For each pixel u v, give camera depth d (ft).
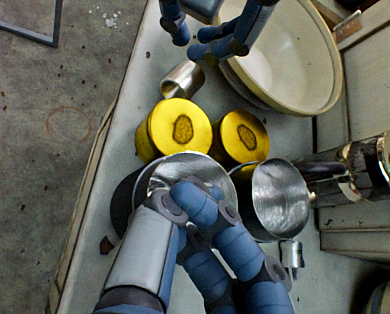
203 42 0.841
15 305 2.855
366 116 1.278
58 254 3.170
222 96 1.277
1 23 3.442
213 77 1.281
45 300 2.993
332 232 1.296
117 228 0.810
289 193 0.941
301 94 1.374
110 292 0.261
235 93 1.324
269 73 1.461
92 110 3.819
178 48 1.224
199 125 0.961
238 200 0.794
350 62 1.454
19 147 3.261
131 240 0.317
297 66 1.450
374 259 1.380
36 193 3.224
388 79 1.235
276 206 0.994
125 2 4.577
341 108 1.391
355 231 1.200
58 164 3.425
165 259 0.304
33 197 3.198
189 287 0.962
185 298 0.945
